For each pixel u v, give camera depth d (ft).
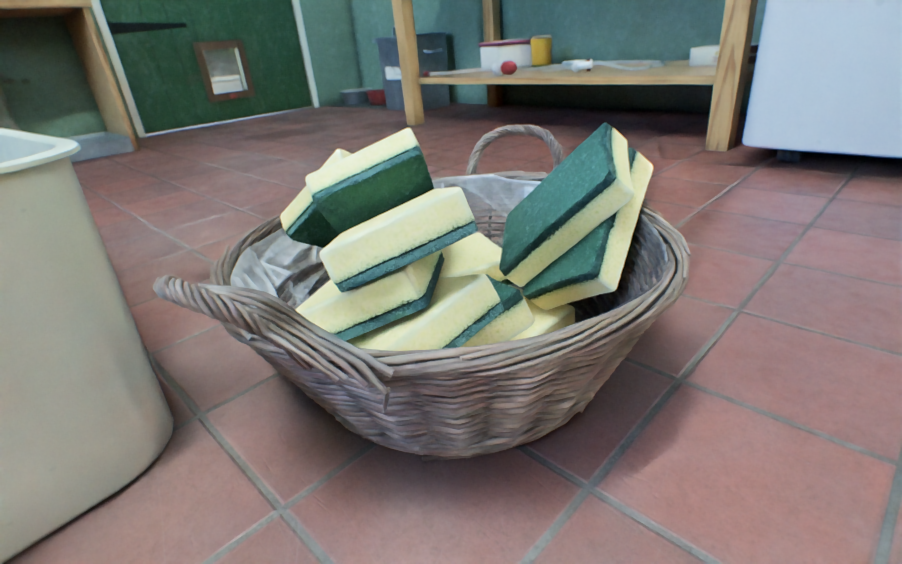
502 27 6.743
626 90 5.880
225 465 1.267
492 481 1.156
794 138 3.096
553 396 1.079
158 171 4.756
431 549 1.014
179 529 1.104
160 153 5.687
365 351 0.890
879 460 1.125
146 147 6.177
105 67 5.625
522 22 6.505
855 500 1.039
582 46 6.057
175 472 1.258
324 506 1.130
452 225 0.991
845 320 1.631
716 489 1.089
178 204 3.605
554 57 6.370
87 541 1.095
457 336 1.068
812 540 0.969
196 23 7.171
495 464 1.201
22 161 0.920
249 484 1.205
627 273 1.471
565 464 1.184
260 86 8.042
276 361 1.053
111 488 1.191
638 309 0.944
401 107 7.475
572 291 1.379
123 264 2.604
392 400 0.979
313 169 4.305
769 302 1.768
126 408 1.192
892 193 2.663
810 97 2.965
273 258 1.539
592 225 1.337
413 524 1.070
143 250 2.775
